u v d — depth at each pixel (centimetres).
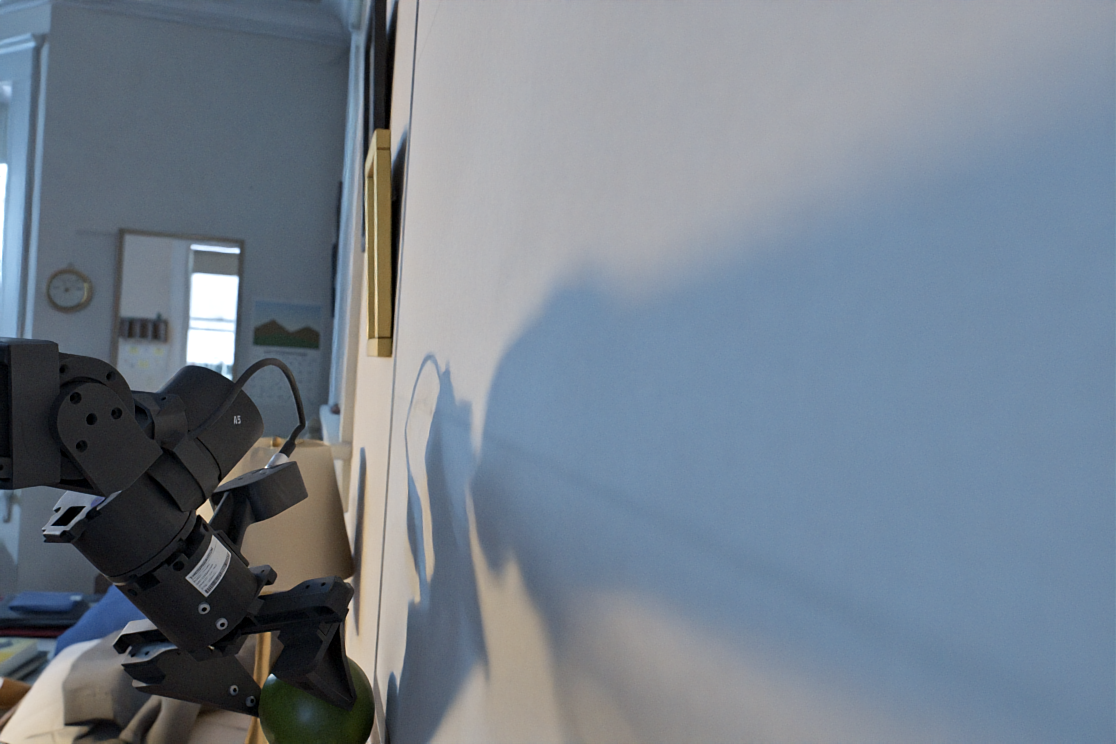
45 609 228.0
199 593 50.6
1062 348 7.9
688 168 16.3
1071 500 7.7
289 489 58.6
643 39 19.0
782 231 12.8
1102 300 7.6
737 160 14.4
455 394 40.6
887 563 10.1
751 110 14.0
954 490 9.1
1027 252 8.4
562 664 22.0
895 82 10.5
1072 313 7.8
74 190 348.7
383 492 92.7
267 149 366.4
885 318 10.4
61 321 348.7
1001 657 8.4
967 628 8.8
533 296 27.2
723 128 14.9
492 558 30.7
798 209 12.4
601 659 19.2
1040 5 8.4
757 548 13.0
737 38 14.6
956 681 8.9
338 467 172.4
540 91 28.0
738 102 14.5
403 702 52.2
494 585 30.1
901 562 9.9
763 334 13.2
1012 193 8.6
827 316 11.6
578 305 22.5
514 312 29.7
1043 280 8.2
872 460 10.5
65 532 46.8
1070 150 8.0
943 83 9.7
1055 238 8.1
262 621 53.5
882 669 10.1
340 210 282.3
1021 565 8.2
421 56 65.2
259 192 366.0
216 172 361.6
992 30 9.0
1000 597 8.4
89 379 45.1
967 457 9.0
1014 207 8.6
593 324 21.2
